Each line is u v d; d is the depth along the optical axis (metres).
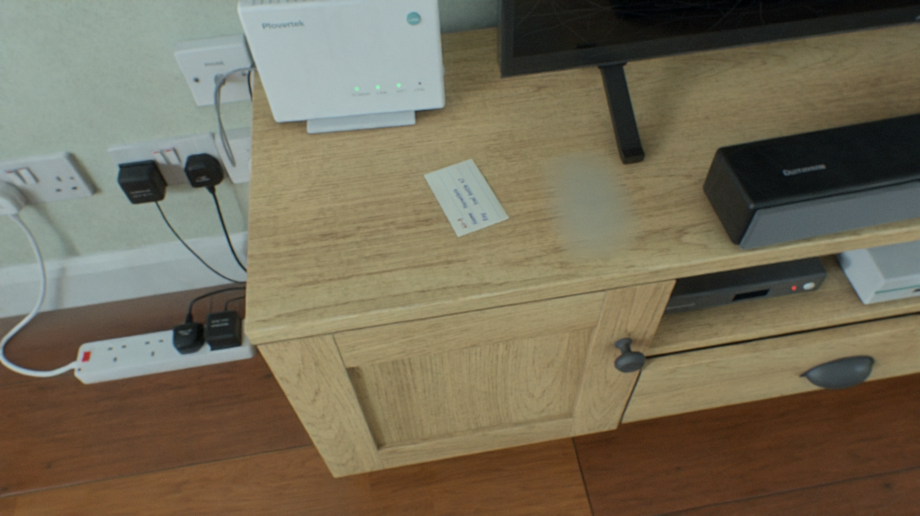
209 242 1.125
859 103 0.746
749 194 0.593
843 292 0.845
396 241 0.651
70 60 0.826
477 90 0.777
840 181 0.598
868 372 0.888
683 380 0.852
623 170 0.697
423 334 0.652
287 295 0.618
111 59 0.834
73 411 1.075
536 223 0.659
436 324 0.641
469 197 0.680
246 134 0.944
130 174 0.941
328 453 0.853
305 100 0.721
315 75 0.696
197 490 0.995
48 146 0.924
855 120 0.730
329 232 0.660
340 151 0.725
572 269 0.626
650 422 1.036
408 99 0.733
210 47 0.819
